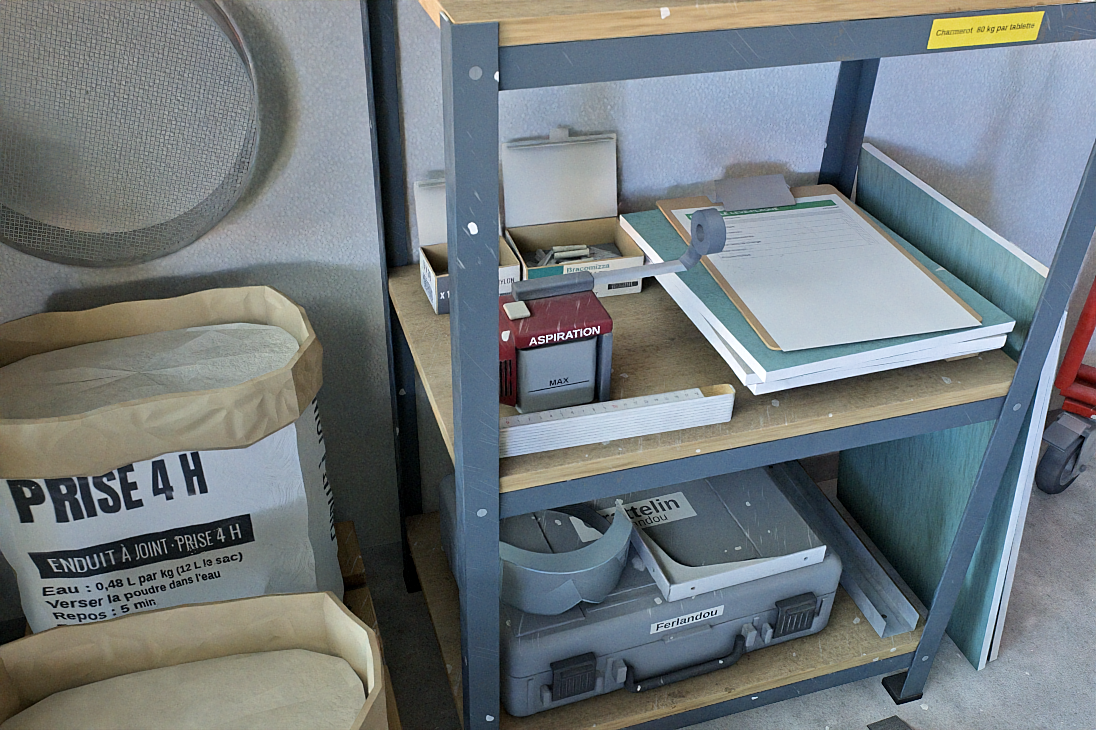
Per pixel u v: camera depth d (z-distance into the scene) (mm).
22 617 1335
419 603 1443
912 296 1029
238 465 994
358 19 1039
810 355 944
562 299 955
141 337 1065
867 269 1073
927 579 1428
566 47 688
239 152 1078
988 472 1099
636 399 935
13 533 965
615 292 1145
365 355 1269
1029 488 1181
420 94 1103
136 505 977
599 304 948
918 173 1375
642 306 1131
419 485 1393
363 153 1121
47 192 1041
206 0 946
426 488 1423
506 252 1145
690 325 1101
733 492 1285
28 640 852
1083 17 804
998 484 1117
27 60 899
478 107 689
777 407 984
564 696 1123
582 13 679
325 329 1231
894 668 1275
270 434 991
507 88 691
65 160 1029
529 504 919
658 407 930
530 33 675
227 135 989
